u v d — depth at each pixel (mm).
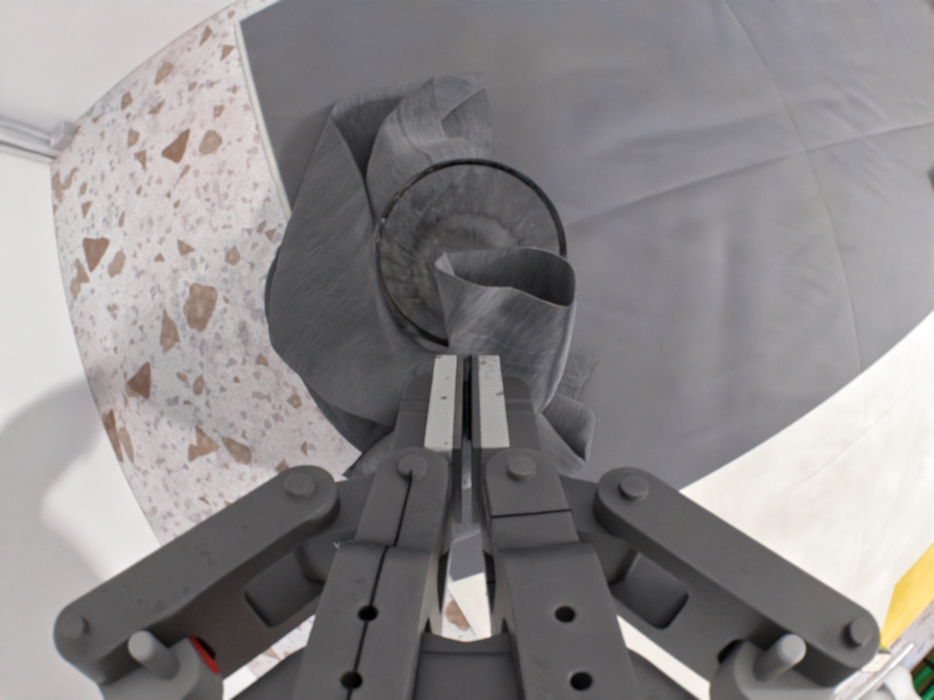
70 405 219
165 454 253
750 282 249
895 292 253
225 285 243
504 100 235
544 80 234
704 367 254
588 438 239
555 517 62
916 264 251
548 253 133
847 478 268
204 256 241
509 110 236
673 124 238
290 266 212
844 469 267
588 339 250
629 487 65
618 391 254
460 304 107
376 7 225
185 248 240
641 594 68
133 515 245
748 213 244
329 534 64
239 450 254
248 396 250
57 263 233
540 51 232
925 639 329
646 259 246
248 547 54
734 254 247
